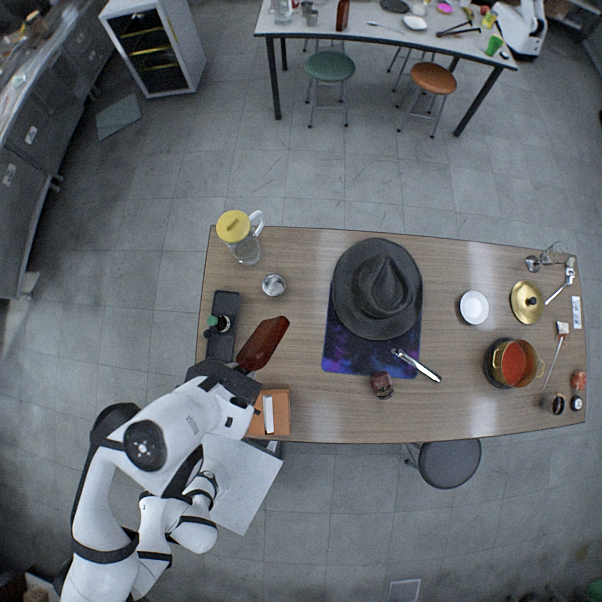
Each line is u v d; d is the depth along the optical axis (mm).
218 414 423
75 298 1753
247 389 521
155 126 2020
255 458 1008
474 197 1868
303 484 1527
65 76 1670
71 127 1847
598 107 2134
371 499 1501
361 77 2095
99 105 2108
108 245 1824
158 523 581
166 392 1635
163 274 1777
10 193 1460
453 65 1851
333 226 1825
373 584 1373
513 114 2045
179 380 1650
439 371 915
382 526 1462
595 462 1469
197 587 1368
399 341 935
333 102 2033
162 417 323
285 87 2072
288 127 1984
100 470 355
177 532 610
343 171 1904
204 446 1016
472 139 1972
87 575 269
